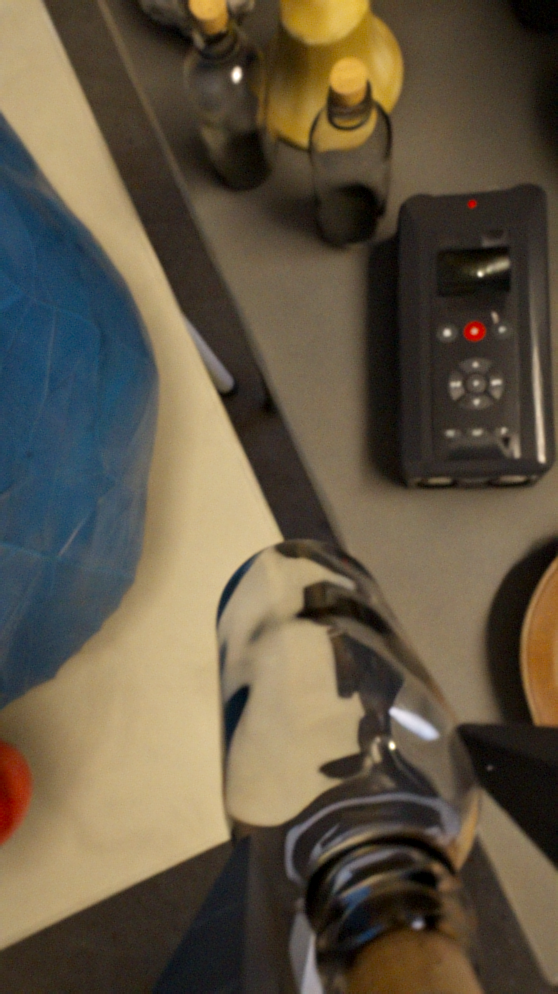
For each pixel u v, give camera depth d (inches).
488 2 16.72
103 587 14.27
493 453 13.53
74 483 12.55
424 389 13.94
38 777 16.22
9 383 10.71
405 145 16.42
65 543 12.83
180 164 17.04
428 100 16.52
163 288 17.90
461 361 13.91
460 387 13.83
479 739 3.95
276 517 44.92
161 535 16.82
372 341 15.75
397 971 3.13
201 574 16.55
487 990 39.32
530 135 16.08
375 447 15.34
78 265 12.30
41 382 11.35
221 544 16.61
